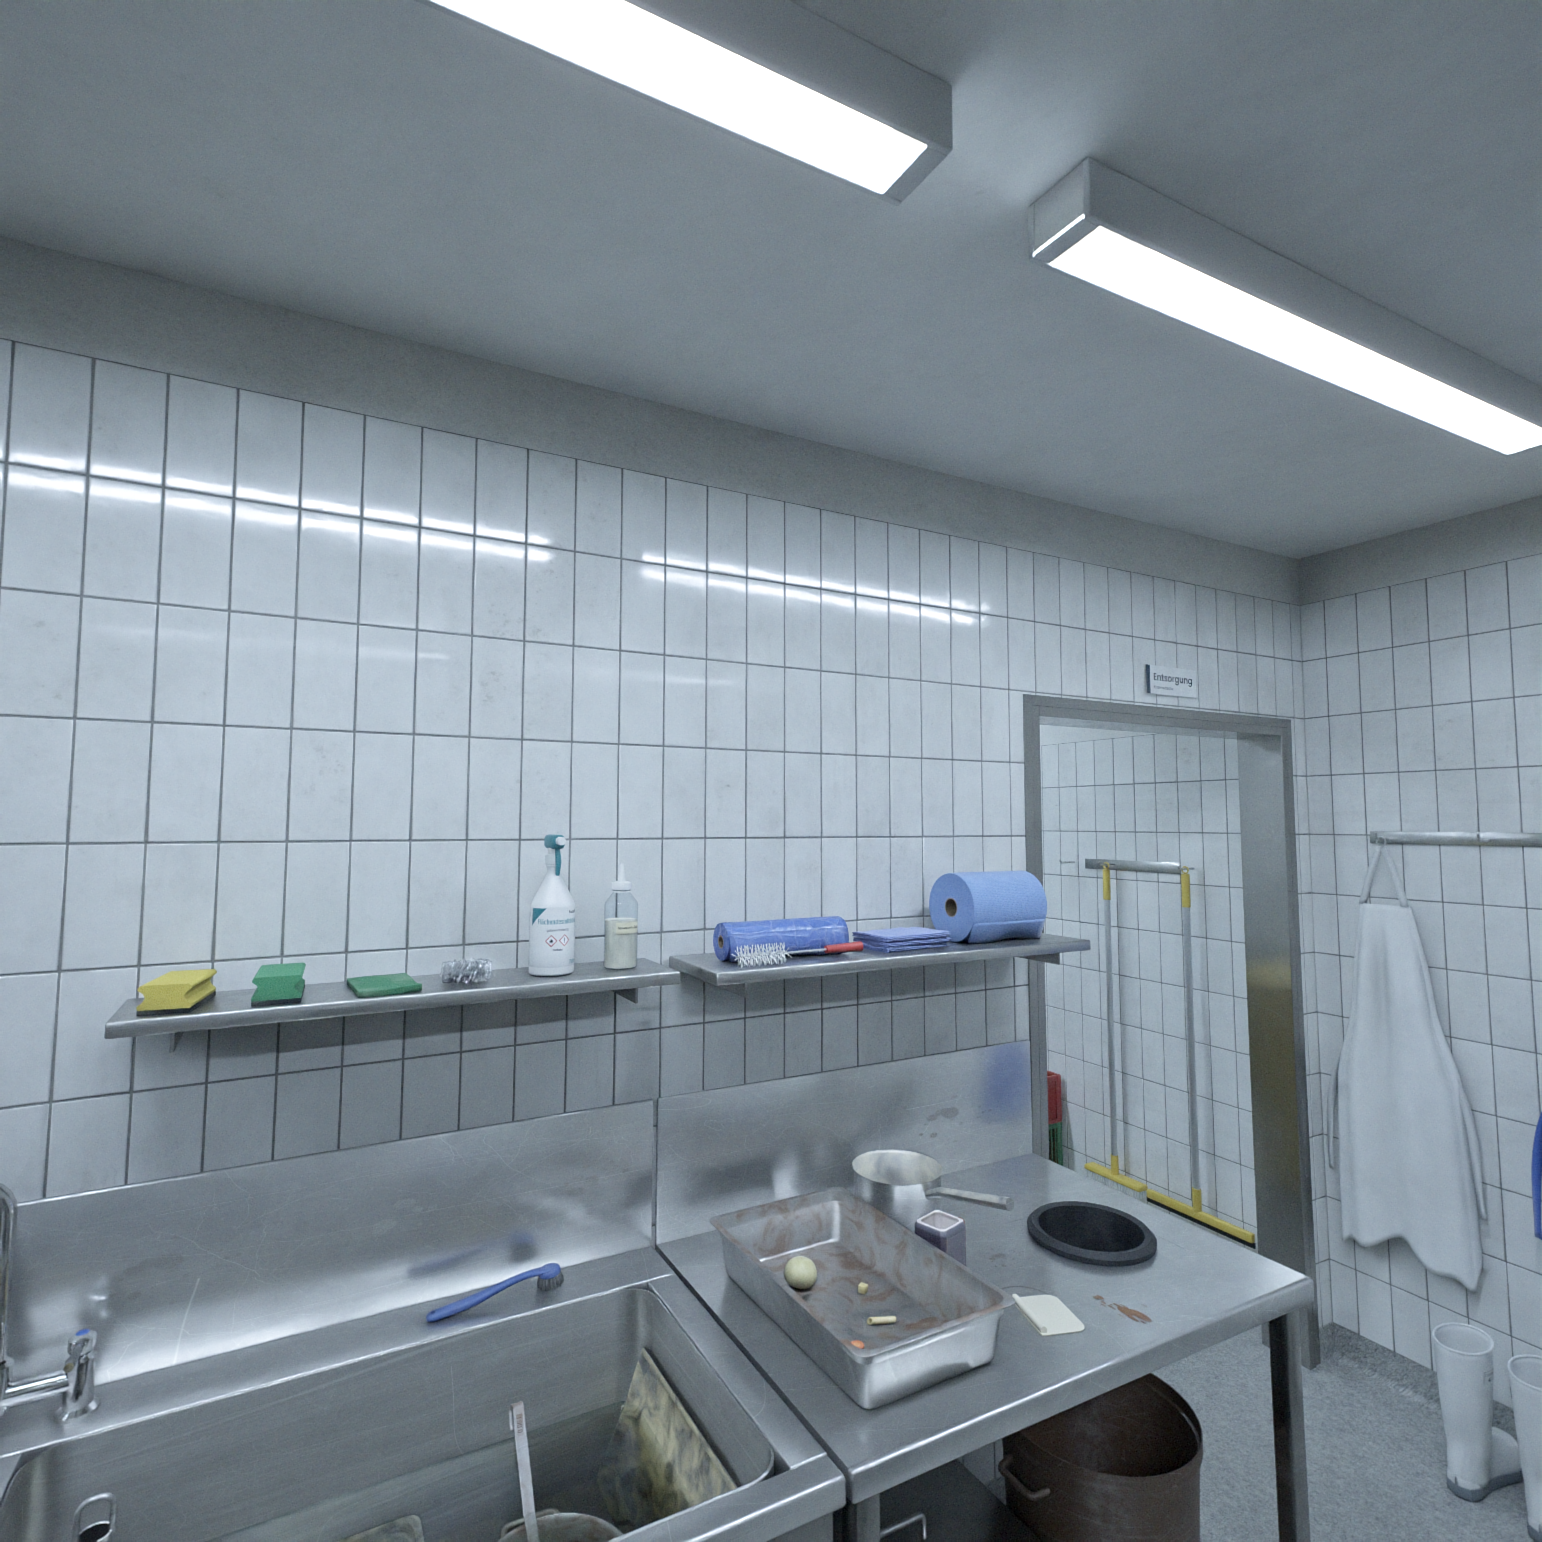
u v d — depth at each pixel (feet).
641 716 6.324
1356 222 4.608
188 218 4.594
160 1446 4.373
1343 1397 9.088
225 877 5.049
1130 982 12.241
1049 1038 13.493
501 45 3.565
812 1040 6.841
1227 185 4.336
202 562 5.090
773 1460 4.059
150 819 4.898
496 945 5.744
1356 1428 8.631
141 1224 4.737
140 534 4.957
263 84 3.764
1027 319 5.466
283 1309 5.023
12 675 4.654
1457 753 8.929
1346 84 3.759
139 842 4.873
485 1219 5.567
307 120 3.951
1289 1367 5.608
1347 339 5.177
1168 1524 5.540
